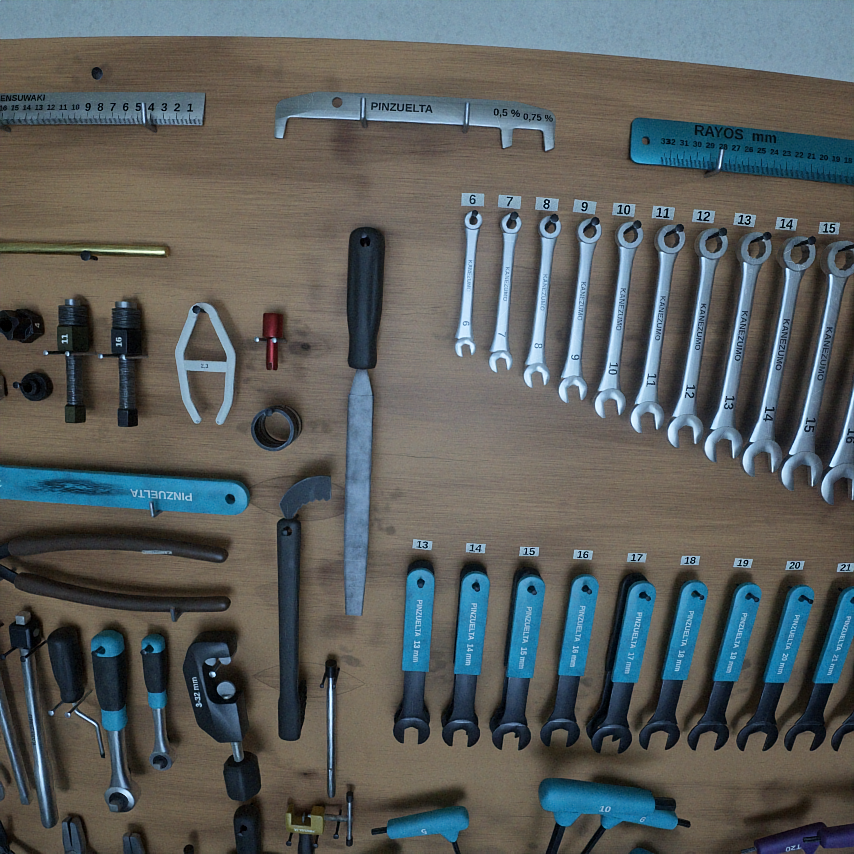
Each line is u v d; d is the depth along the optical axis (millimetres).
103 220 415
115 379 449
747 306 401
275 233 416
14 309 435
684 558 484
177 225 415
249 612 508
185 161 403
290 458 465
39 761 524
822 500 467
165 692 514
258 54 382
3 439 466
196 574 498
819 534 476
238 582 499
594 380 443
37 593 478
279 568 453
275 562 493
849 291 419
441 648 515
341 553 489
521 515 476
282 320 422
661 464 461
